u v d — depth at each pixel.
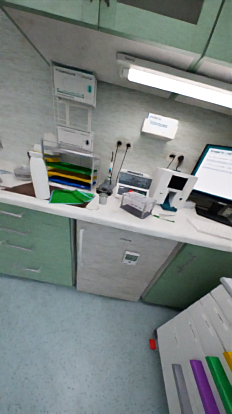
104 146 0.805
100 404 0.511
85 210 0.462
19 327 0.671
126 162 0.847
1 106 0.737
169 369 0.498
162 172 0.625
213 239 0.472
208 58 0.372
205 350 0.368
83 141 0.739
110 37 0.388
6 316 0.700
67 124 0.755
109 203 0.584
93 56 0.483
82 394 0.524
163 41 0.360
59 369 0.572
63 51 0.494
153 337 0.759
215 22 0.341
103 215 0.457
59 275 0.755
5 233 0.580
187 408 0.362
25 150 0.866
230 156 0.609
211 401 0.306
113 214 0.483
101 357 0.636
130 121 0.720
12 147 0.863
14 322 0.685
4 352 0.581
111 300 0.907
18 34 0.575
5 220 0.531
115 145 0.787
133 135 0.757
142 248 0.566
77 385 0.542
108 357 0.642
